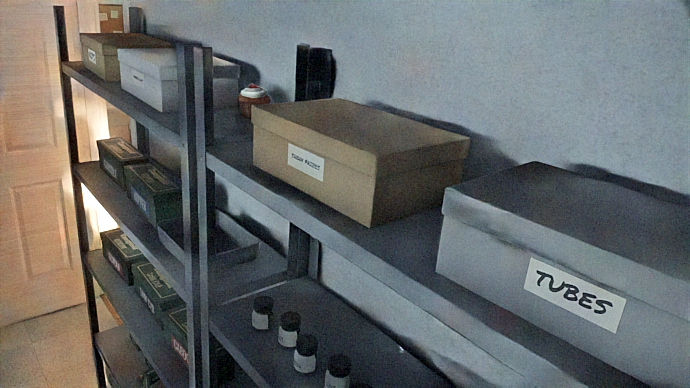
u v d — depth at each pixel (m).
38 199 2.784
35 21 2.502
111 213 1.518
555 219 0.495
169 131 1.052
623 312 0.441
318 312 1.114
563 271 0.475
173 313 1.497
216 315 1.077
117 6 5.692
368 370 0.958
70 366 2.654
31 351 2.723
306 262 1.240
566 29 0.683
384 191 0.678
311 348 0.910
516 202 0.529
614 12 0.632
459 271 0.565
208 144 0.968
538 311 0.503
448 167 0.757
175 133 1.031
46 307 3.003
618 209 0.534
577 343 0.479
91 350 2.777
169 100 1.172
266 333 1.034
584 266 0.456
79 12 2.648
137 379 1.867
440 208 0.771
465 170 0.852
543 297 0.495
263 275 1.237
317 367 0.954
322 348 1.005
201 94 0.899
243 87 1.372
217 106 1.251
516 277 0.513
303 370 0.922
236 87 1.266
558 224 0.484
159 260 1.266
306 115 0.816
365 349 1.013
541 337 0.491
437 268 0.587
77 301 3.121
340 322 1.087
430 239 0.669
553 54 0.703
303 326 1.065
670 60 0.594
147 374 1.581
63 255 2.976
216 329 1.045
